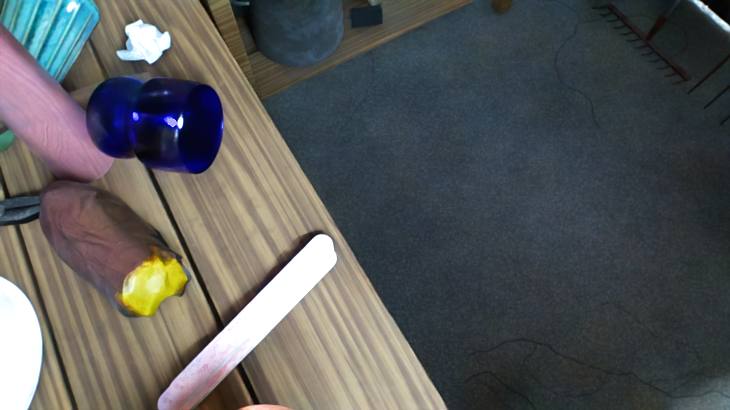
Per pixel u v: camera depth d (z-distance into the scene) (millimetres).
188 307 456
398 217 1419
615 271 1338
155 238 454
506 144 1507
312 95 1600
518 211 1417
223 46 581
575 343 1265
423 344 1274
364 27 1526
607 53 1637
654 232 1380
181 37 588
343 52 1489
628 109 1546
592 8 1676
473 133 1526
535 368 1243
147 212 496
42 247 484
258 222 489
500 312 1302
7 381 416
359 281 462
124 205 463
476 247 1376
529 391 1221
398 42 1680
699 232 1376
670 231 1380
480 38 1677
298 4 1269
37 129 434
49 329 458
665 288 1315
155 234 458
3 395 413
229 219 491
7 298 457
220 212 494
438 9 1548
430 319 1299
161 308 456
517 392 1221
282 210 493
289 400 421
